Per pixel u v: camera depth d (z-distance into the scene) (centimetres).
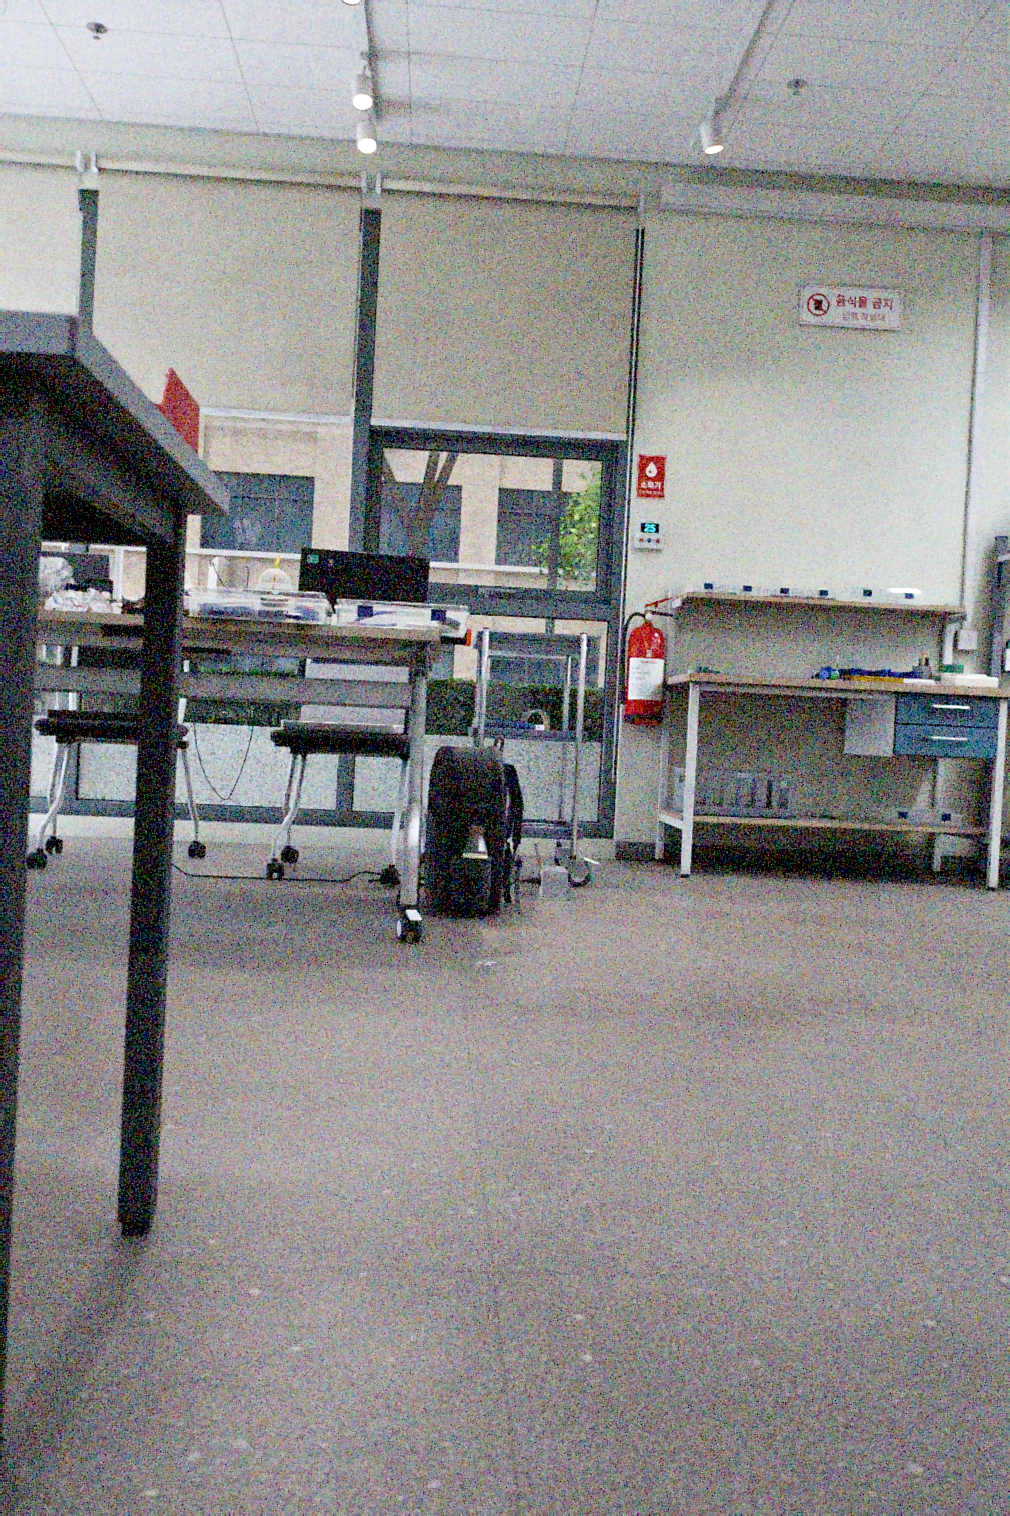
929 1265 123.8
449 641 338.5
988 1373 102.8
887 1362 103.8
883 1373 101.9
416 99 470.1
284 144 504.9
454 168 508.9
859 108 460.8
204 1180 137.0
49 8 421.0
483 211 508.6
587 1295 113.5
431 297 507.6
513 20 414.7
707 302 515.8
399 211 506.7
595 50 430.5
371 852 498.4
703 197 510.0
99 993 225.5
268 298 503.9
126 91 474.7
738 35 417.1
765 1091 183.0
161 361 501.9
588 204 511.0
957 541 523.8
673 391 515.8
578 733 417.9
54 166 498.7
